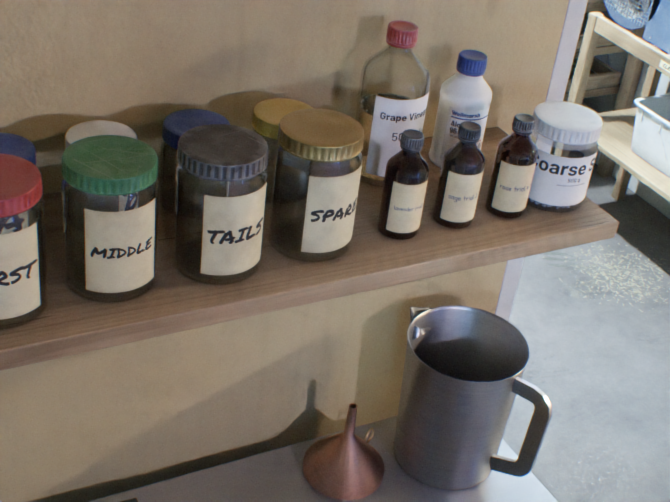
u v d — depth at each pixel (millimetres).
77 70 1094
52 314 982
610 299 3440
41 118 1104
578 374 3103
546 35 1367
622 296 3461
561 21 1366
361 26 1227
